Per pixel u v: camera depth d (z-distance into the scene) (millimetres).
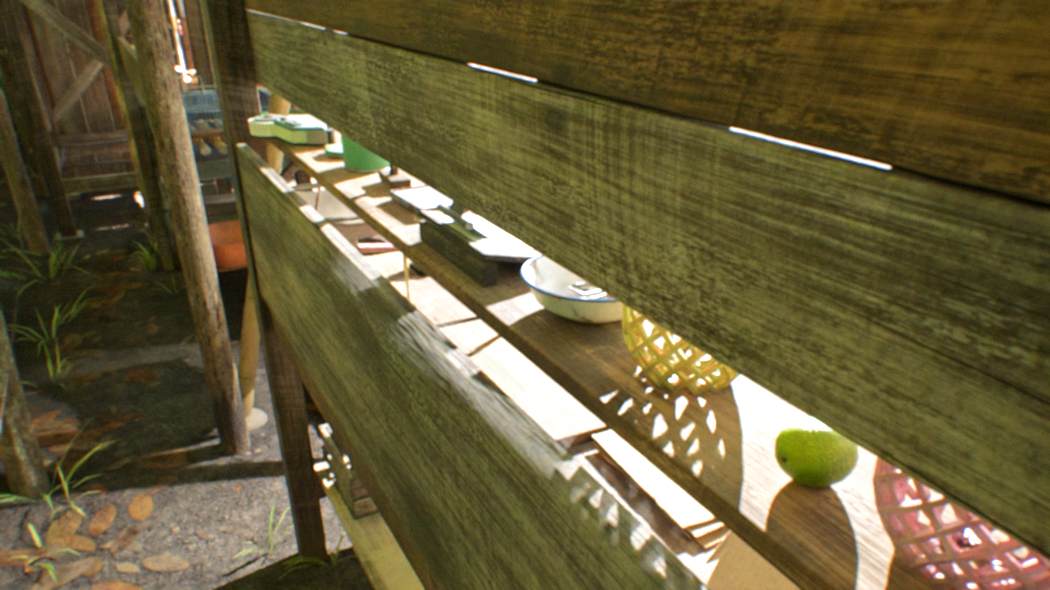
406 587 1473
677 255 425
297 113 3016
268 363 1617
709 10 364
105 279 3585
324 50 949
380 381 849
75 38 3706
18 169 3683
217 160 3289
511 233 602
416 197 969
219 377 2172
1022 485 279
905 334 308
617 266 481
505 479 581
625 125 441
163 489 2157
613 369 582
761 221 364
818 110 321
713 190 388
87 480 2194
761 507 435
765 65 341
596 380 567
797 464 435
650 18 402
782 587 654
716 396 546
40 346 2859
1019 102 251
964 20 261
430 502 779
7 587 1797
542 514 534
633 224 456
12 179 3692
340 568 1875
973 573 349
